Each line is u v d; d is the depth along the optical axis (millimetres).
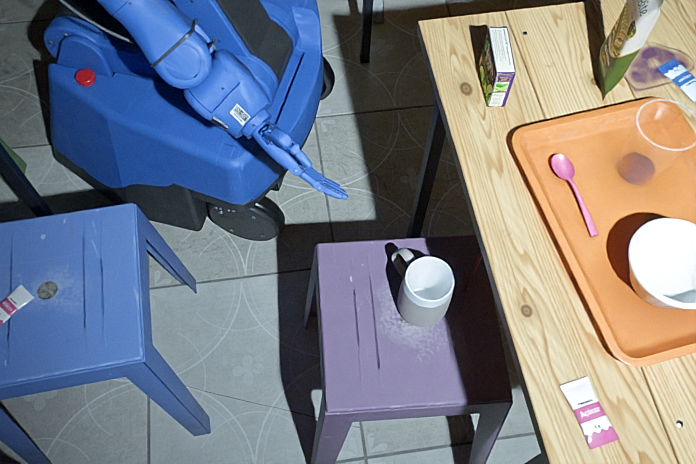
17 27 2017
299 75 1538
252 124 1055
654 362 771
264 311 1610
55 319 1118
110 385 1520
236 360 1552
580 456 742
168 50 990
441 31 1034
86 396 1507
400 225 1728
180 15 1009
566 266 850
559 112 965
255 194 1478
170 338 1574
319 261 1178
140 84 1444
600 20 1052
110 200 1674
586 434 748
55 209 1729
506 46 926
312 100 1537
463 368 1093
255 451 1458
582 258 854
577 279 818
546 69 1002
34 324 1113
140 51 1401
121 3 964
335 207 1750
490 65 932
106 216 1211
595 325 814
